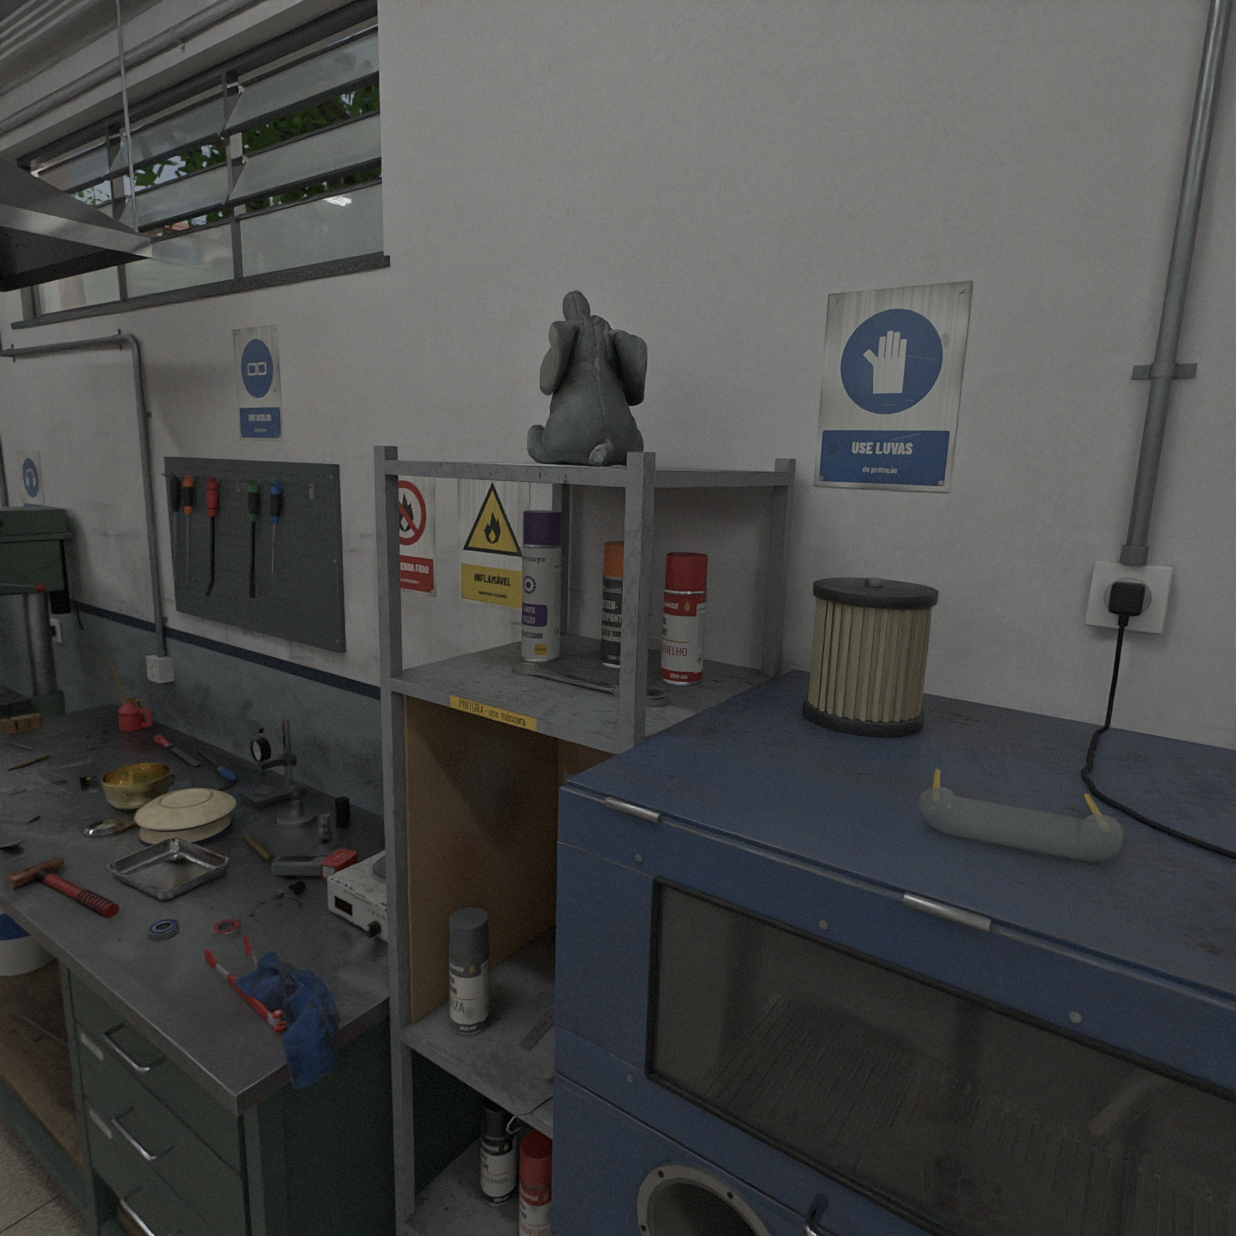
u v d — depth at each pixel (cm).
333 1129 135.6
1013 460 107.3
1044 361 103.6
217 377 214.4
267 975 132.2
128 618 265.3
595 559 150.2
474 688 115.6
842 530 122.2
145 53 208.3
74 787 210.9
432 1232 137.3
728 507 132.7
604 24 133.1
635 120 132.3
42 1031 219.1
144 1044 138.1
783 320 122.8
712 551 135.6
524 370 153.5
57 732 250.5
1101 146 97.0
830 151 115.2
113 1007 133.7
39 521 265.9
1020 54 100.4
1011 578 109.6
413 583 180.4
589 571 151.4
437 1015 135.2
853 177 113.9
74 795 206.1
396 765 123.1
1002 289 105.2
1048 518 105.9
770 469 127.5
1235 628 96.2
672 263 132.2
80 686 295.9
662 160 130.6
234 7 185.0
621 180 135.5
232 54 199.0
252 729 230.0
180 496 229.3
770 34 117.7
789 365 123.3
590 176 138.8
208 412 219.5
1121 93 95.1
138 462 246.2
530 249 148.5
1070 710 107.7
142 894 161.7
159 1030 124.3
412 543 178.7
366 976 138.5
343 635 197.6
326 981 136.9
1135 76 94.1
